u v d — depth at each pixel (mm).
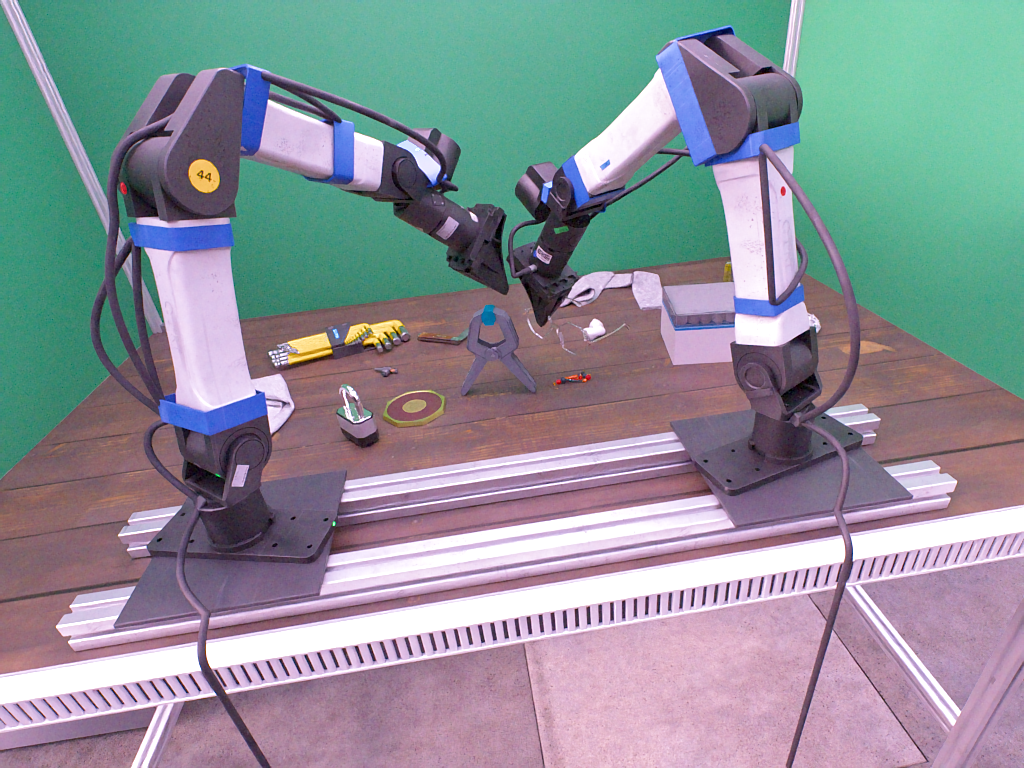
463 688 1329
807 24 1152
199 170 471
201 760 1240
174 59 1077
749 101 504
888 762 1121
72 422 988
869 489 613
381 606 593
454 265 818
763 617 1421
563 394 925
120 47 1058
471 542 606
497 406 911
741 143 525
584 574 606
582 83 1187
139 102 1104
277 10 1060
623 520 617
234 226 1239
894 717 1191
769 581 597
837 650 1329
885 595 1444
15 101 993
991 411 787
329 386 1019
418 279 1351
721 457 665
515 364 909
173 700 569
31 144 1017
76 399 1038
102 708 562
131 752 1269
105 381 1118
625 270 1402
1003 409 788
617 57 1172
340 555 606
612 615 597
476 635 580
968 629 1345
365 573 581
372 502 689
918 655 1302
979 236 835
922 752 1134
